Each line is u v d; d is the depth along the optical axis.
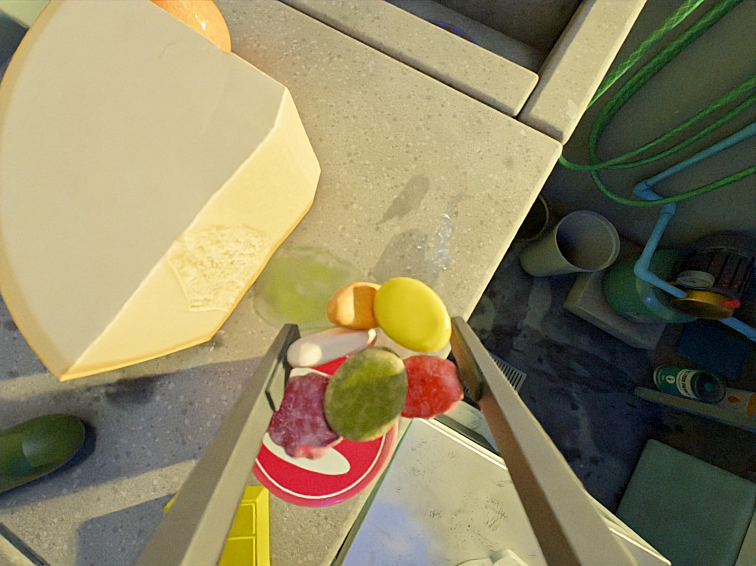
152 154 0.154
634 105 0.618
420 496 0.356
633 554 0.340
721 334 0.973
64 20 0.171
